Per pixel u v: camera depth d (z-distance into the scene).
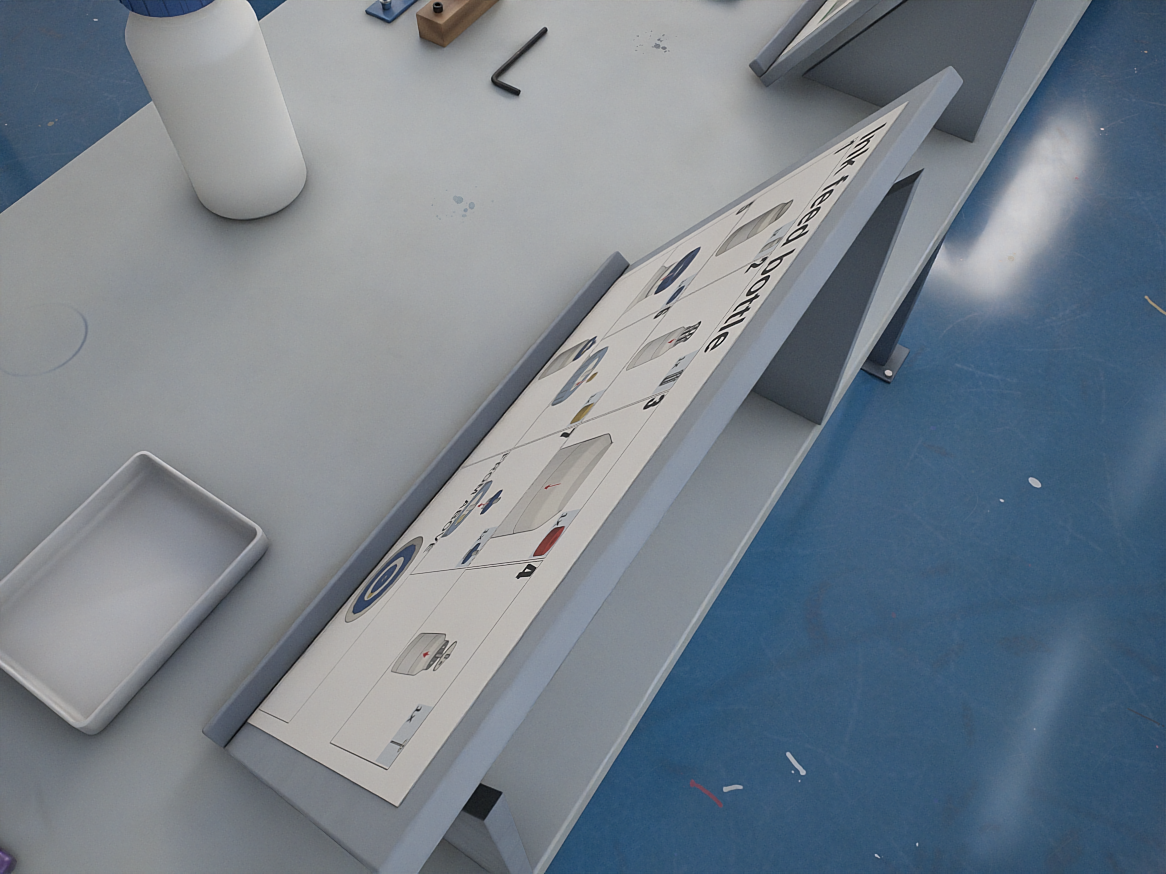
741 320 0.429
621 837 1.358
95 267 0.789
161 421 0.709
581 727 0.588
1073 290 1.880
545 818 0.560
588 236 0.803
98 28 2.342
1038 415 1.727
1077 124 2.130
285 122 0.778
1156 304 1.859
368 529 0.661
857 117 0.878
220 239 0.805
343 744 0.404
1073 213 1.988
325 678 0.509
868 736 1.430
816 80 0.902
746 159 0.850
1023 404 1.740
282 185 0.802
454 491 0.619
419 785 0.315
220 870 0.547
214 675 0.607
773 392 0.704
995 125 0.870
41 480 0.683
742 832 1.361
